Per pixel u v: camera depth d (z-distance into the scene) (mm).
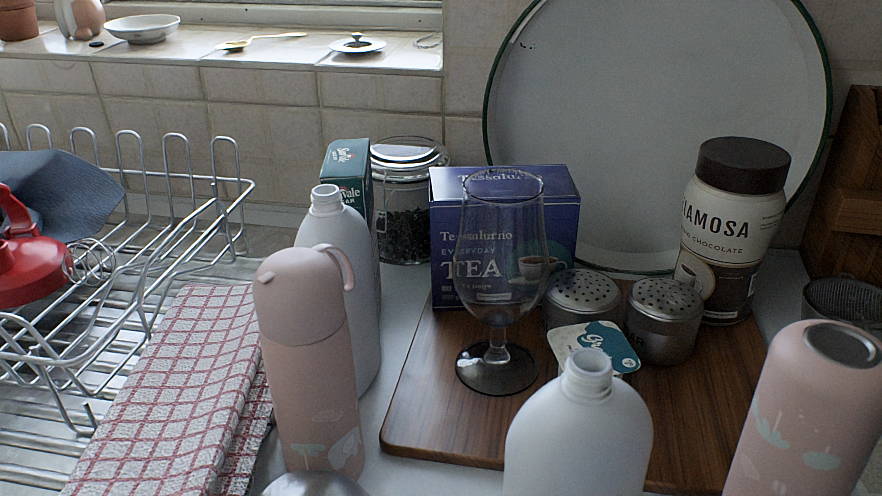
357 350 535
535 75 703
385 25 917
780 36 639
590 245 764
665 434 507
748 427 351
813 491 327
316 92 788
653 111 692
